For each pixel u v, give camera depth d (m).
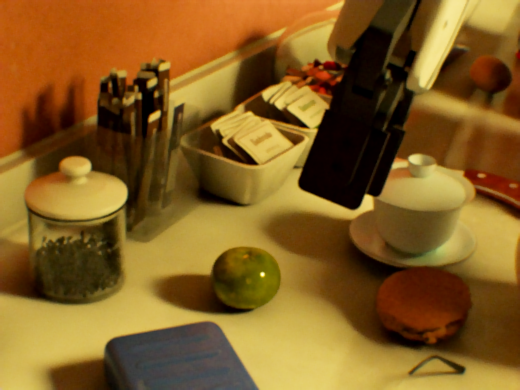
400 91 0.501
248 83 1.303
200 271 0.952
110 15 1.069
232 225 1.031
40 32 0.989
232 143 1.053
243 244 0.999
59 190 0.872
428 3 0.489
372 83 0.474
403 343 0.866
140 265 0.956
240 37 1.293
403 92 0.545
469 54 1.519
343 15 0.498
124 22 1.092
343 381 0.817
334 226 1.039
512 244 1.024
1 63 0.957
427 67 0.503
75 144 1.049
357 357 0.846
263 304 0.887
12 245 0.977
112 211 0.870
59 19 1.006
